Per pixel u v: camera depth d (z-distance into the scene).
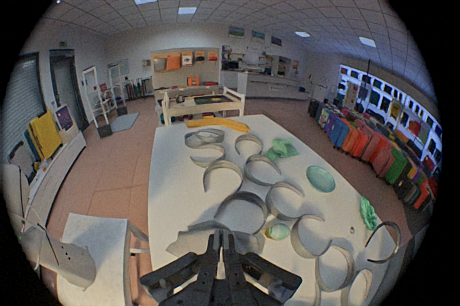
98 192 1.073
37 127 0.493
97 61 2.661
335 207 0.318
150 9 1.990
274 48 5.432
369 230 0.195
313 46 4.640
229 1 2.090
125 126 2.482
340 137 1.794
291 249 0.240
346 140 1.712
